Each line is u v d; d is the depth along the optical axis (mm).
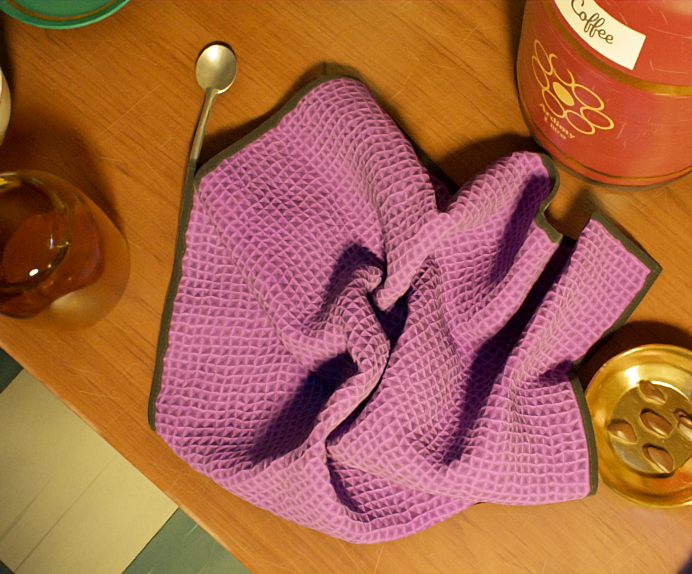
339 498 540
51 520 1430
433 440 549
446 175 605
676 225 603
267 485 549
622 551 570
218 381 587
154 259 605
